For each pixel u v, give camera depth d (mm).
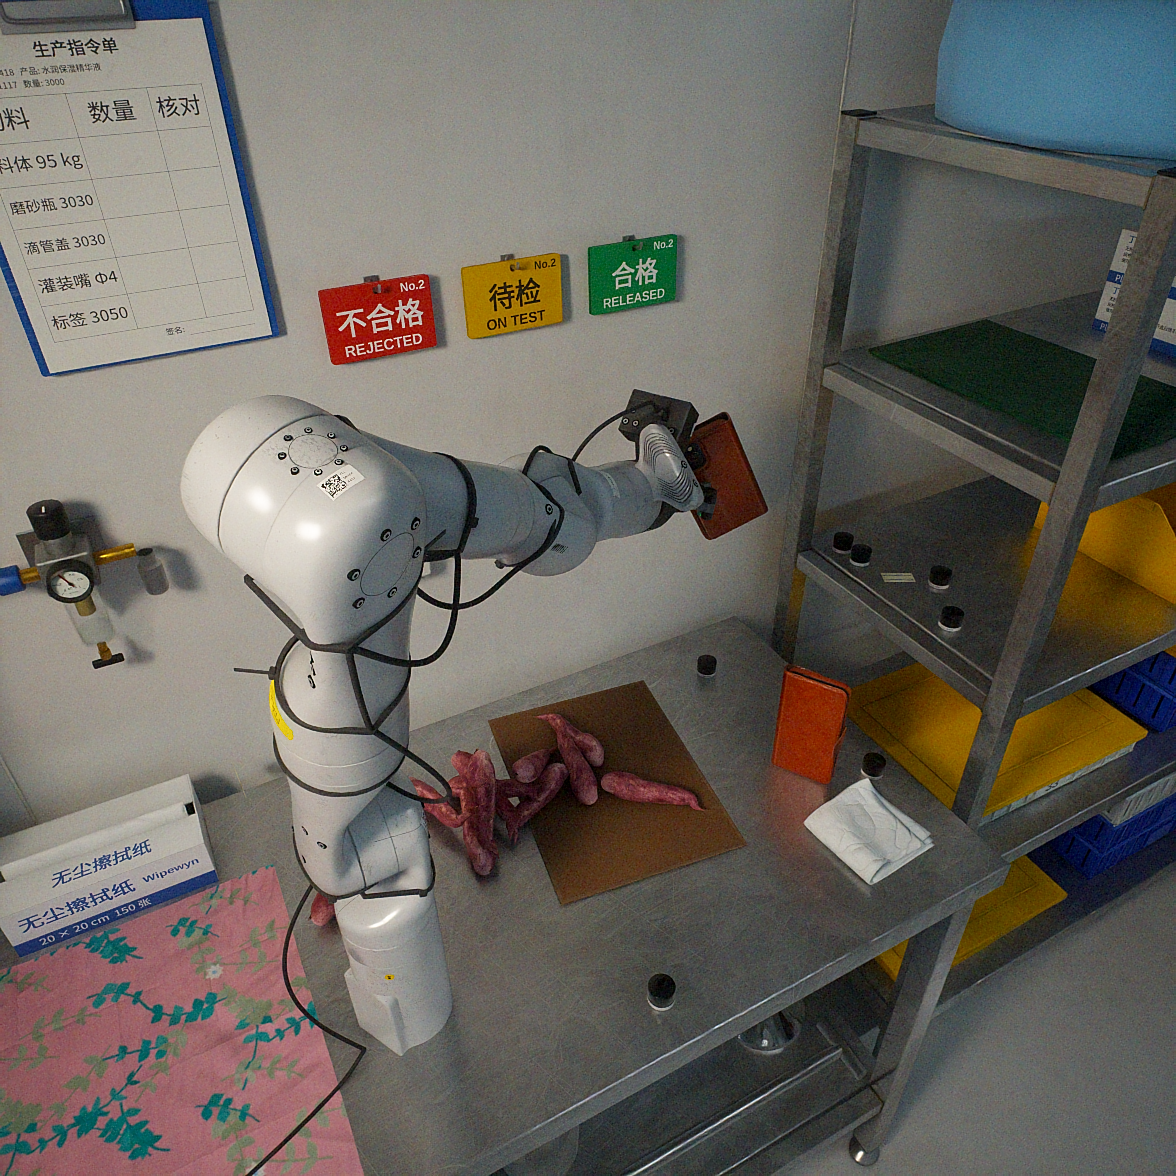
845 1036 1518
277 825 1166
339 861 727
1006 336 1288
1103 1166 1550
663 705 1338
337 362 988
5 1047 932
